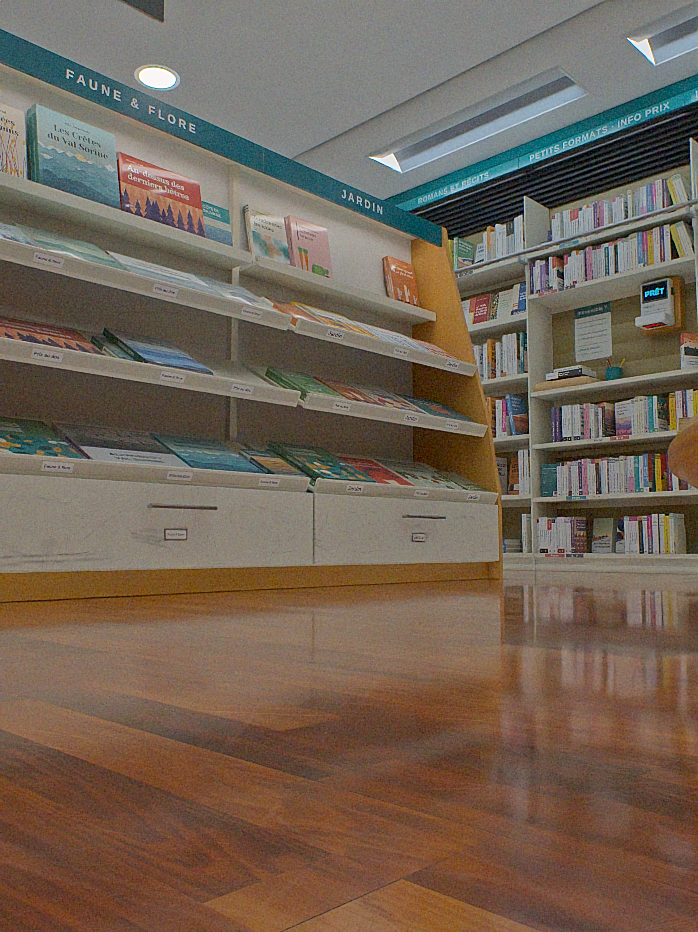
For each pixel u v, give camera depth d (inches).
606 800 15.64
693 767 17.99
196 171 108.70
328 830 13.99
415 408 118.01
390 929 10.38
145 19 144.17
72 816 14.73
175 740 20.50
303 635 44.74
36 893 11.47
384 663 33.99
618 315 168.27
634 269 156.39
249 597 78.42
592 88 153.23
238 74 160.88
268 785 16.63
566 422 165.07
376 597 78.30
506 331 183.58
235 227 111.45
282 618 55.38
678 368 158.61
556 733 21.25
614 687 28.19
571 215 167.85
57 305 93.23
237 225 111.73
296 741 20.38
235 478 88.69
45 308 92.17
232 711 24.10
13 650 38.39
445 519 114.20
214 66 158.21
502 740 20.48
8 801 15.61
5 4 140.26
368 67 158.54
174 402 103.54
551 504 173.31
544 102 160.63
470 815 14.77
